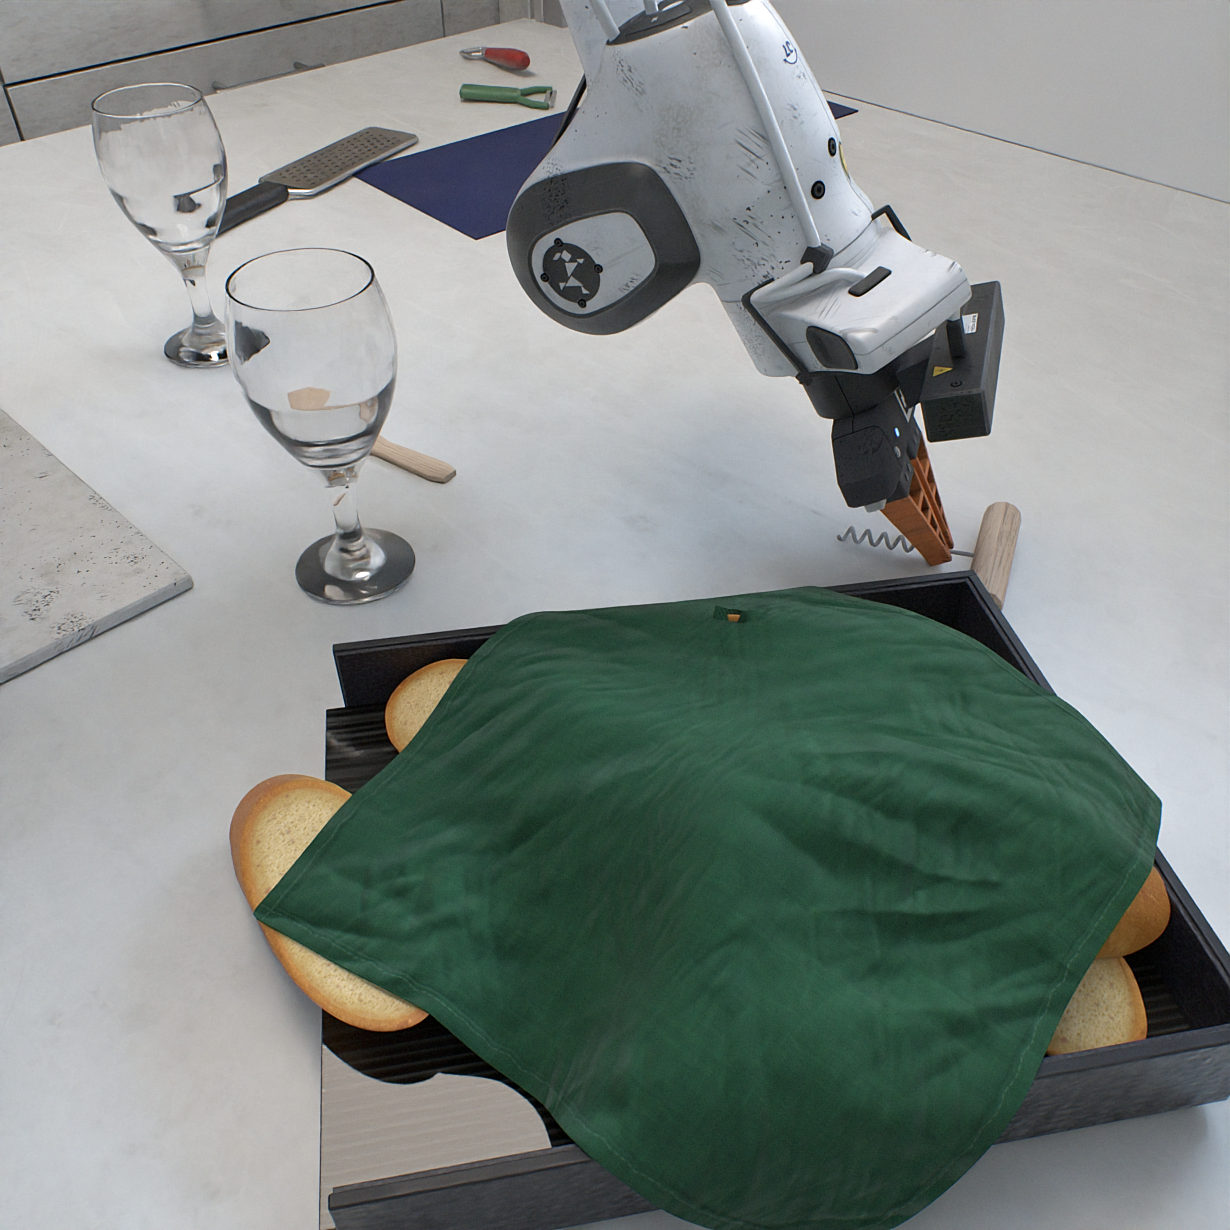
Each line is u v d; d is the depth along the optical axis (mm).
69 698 574
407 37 1660
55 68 1340
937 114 1245
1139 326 888
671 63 490
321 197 1075
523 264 572
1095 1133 412
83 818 517
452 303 910
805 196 518
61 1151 405
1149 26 1054
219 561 659
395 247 990
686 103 497
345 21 1578
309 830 459
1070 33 1107
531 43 1472
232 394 801
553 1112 376
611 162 530
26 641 592
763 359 573
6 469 712
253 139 1194
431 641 525
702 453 748
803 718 446
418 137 1202
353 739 524
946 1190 366
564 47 1460
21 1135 409
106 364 832
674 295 563
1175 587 647
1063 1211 392
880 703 461
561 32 1513
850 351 513
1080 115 1137
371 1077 402
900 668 477
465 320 888
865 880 398
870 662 477
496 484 719
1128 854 409
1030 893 400
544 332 874
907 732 443
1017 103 1176
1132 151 1118
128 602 616
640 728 451
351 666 524
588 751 446
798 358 552
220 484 717
